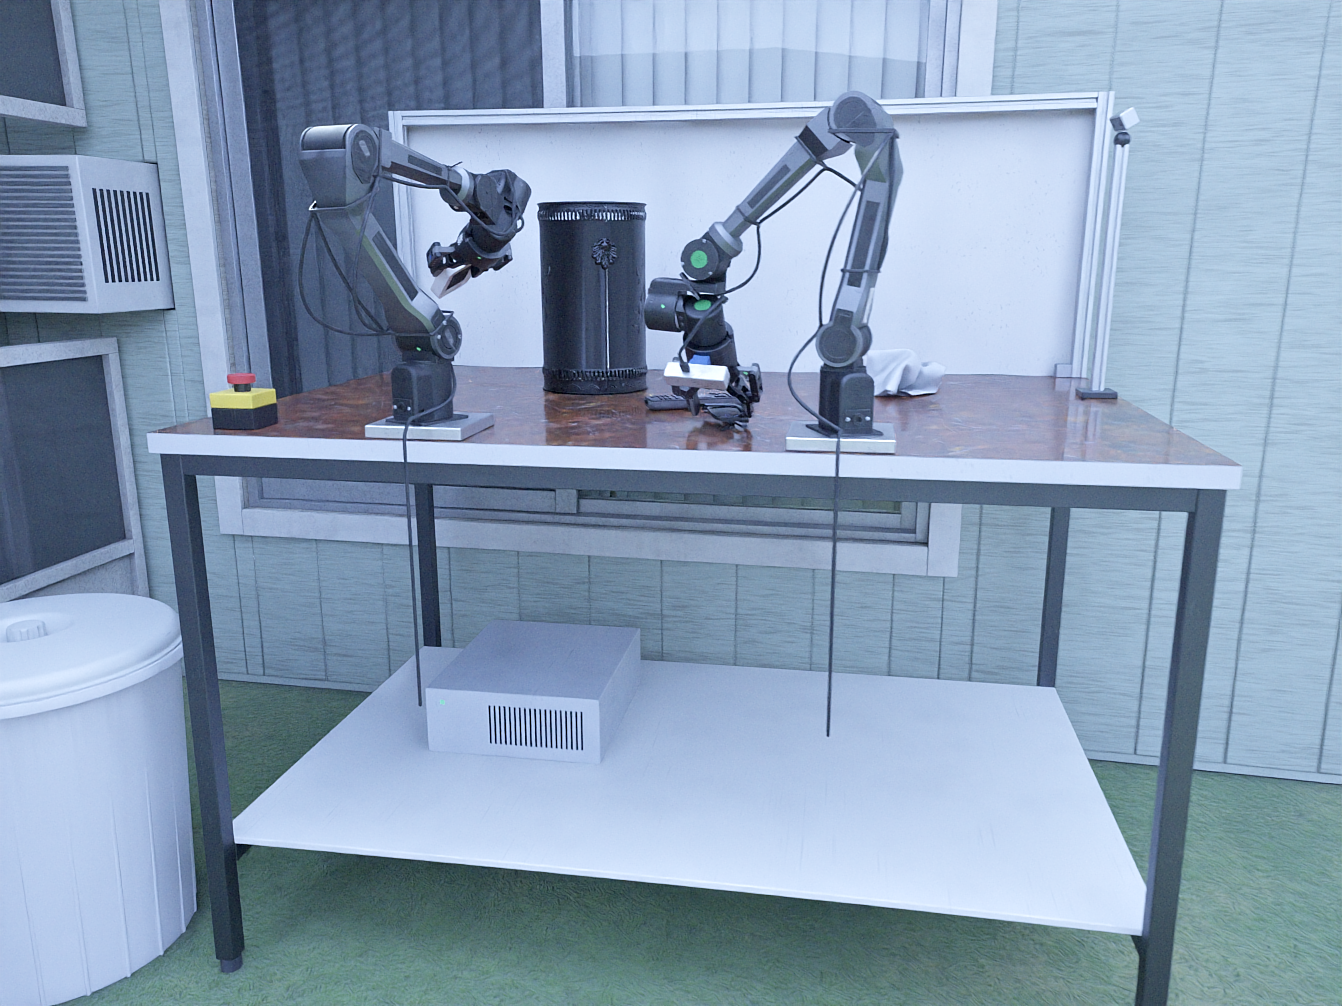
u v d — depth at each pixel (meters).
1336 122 2.093
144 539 2.902
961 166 2.166
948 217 2.192
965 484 1.377
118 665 1.657
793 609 2.556
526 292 2.380
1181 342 2.240
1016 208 2.172
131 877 1.742
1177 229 2.192
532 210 2.338
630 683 2.237
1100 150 2.085
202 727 1.670
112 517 2.791
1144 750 2.455
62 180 2.417
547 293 1.952
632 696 2.264
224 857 1.723
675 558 2.575
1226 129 2.133
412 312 1.465
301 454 1.520
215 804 1.699
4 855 1.621
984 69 2.186
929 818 1.796
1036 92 2.188
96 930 1.714
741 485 1.429
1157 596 2.369
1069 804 1.843
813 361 2.306
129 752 1.702
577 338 1.932
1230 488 1.313
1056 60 2.168
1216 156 2.147
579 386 1.952
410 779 1.930
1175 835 1.438
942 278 2.219
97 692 1.617
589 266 1.899
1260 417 2.241
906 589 2.486
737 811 1.816
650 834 1.746
